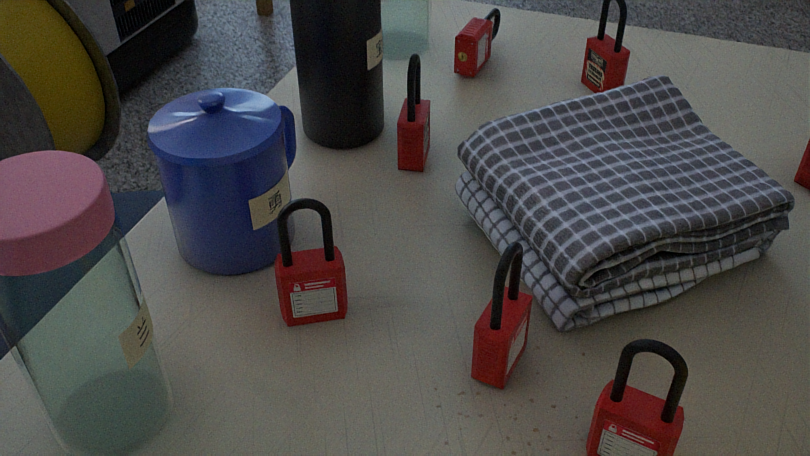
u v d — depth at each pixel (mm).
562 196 473
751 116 667
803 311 491
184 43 2395
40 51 1362
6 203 331
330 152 631
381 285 513
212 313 495
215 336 480
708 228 473
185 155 459
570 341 474
